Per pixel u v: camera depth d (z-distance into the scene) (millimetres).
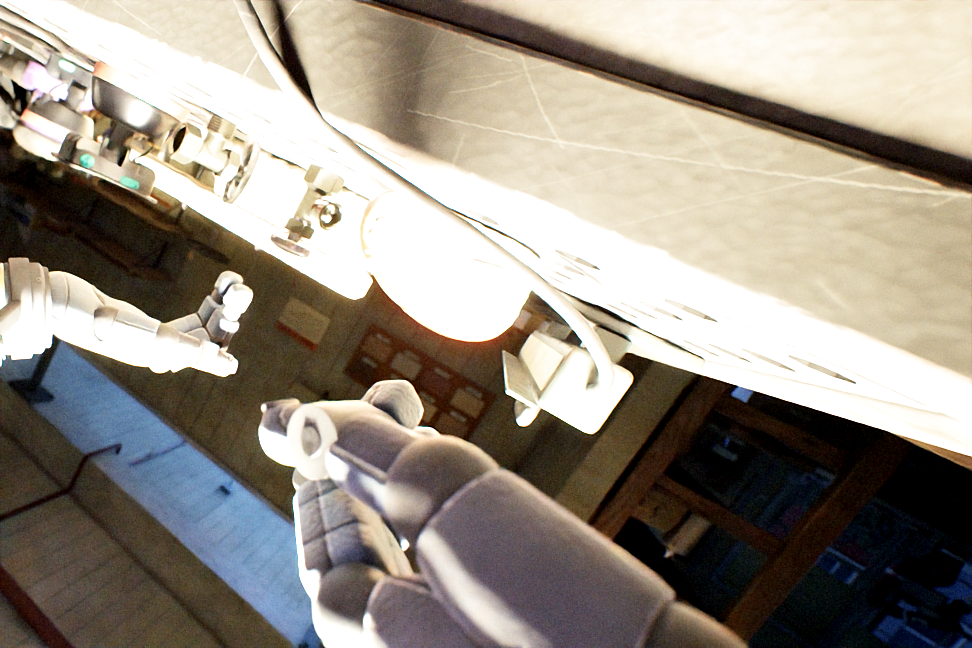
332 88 193
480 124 171
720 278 145
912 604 4490
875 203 132
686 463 6771
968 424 154
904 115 133
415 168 193
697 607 1615
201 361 358
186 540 3188
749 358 238
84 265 3609
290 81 195
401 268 256
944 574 4326
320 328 2869
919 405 160
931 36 131
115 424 4605
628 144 154
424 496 97
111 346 351
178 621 3007
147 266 3274
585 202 158
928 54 131
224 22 214
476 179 172
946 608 4127
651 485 1631
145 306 3382
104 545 3268
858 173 133
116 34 242
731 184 144
